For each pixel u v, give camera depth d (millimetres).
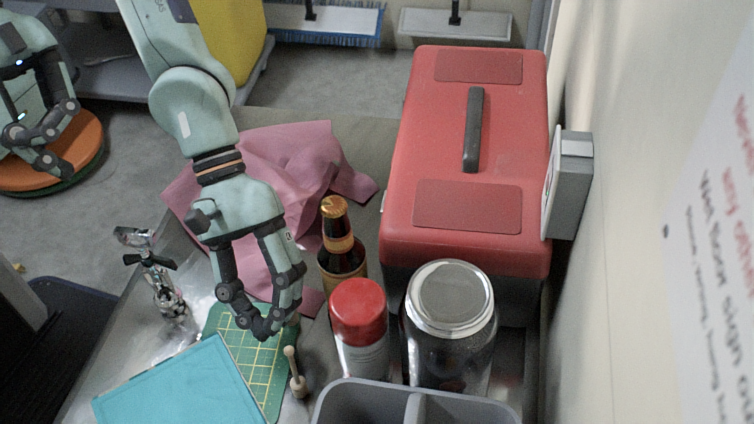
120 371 851
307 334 873
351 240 755
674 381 329
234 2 2214
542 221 728
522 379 814
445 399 690
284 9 2709
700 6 354
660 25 439
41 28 761
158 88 714
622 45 567
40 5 2127
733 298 261
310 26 2673
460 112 887
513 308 824
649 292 393
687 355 308
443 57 970
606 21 669
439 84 931
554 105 1139
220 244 772
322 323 884
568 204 680
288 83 2715
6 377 1562
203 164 735
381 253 779
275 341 866
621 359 446
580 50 858
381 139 1125
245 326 786
